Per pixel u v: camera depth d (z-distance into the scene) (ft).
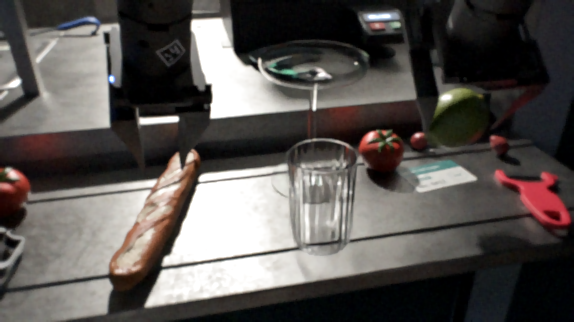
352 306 2.867
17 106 2.177
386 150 1.872
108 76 1.303
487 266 1.510
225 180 1.907
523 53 1.325
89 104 2.190
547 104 2.299
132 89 1.206
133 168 2.107
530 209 1.663
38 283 1.376
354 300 2.845
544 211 1.632
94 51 3.017
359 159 2.034
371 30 2.601
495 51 1.308
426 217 1.664
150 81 1.222
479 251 1.497
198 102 1.267
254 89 2.348
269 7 2.840
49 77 2.553
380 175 1.929
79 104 2.191
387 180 1.893
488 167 1.979
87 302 1.320
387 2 2.979
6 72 2.620
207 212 1.706
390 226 1.604
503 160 2.032
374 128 2.272
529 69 1.323
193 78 1.262
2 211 1.643
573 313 3.661
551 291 3.465
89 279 1.402
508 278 2.877
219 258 1.469
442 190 1.822
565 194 1.787
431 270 1.463
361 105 2.160
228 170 1.980
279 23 2.899
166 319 1.330
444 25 1.384
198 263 1.461
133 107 1.190
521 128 2.337
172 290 1.358
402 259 1.467
